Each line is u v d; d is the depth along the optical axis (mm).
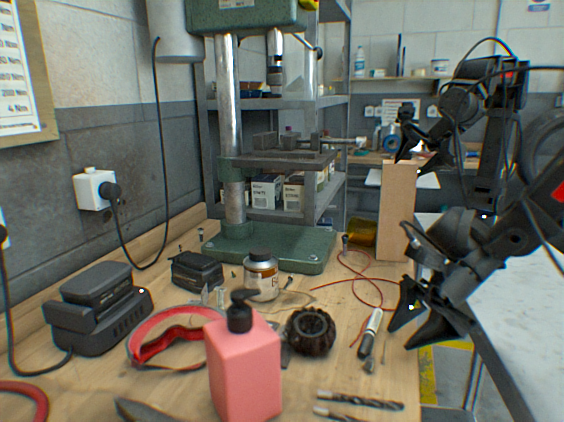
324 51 3001
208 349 466
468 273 533
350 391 516
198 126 1221
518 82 850
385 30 2809
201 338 629
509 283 724
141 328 561
